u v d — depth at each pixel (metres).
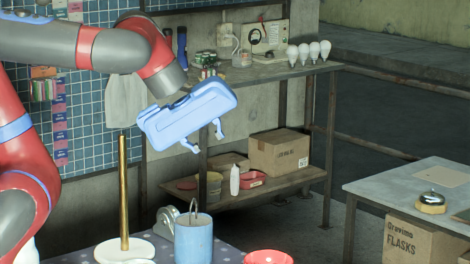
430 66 7.595
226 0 3.909
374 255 3.893
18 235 1.507
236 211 4.364
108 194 3.775
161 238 2.214
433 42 8.825
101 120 3.596
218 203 3.658
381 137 5.792
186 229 2.007
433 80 7.594
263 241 4.030
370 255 3.893
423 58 7.948
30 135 1.677
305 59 3.825
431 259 3.111
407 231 3.170
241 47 4.008
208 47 3.965
